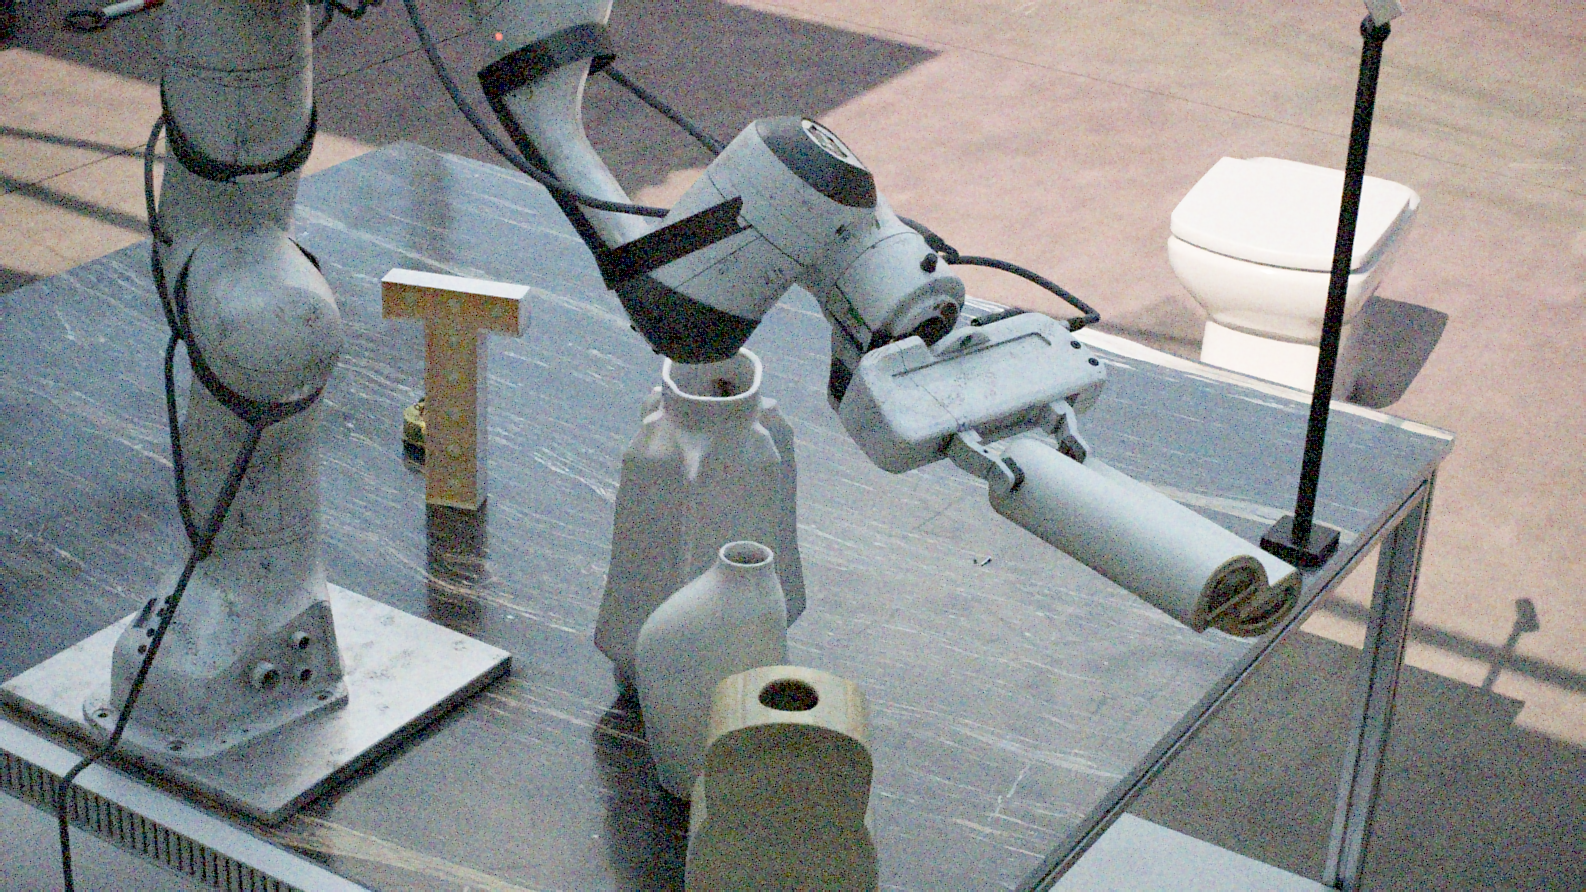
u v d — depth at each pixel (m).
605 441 2.596
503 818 1.981
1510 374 4.953
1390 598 2.799
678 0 6.958
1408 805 3.548
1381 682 2.830
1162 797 3.535
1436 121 6.387
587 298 2.931
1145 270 5.336
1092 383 1.780
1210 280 4.347
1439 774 3.626
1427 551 4.252
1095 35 6.886
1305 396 2.799
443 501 2.455
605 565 2.361
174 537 2.360
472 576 2.327
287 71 1.878
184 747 2.000
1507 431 4.709
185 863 1.953
